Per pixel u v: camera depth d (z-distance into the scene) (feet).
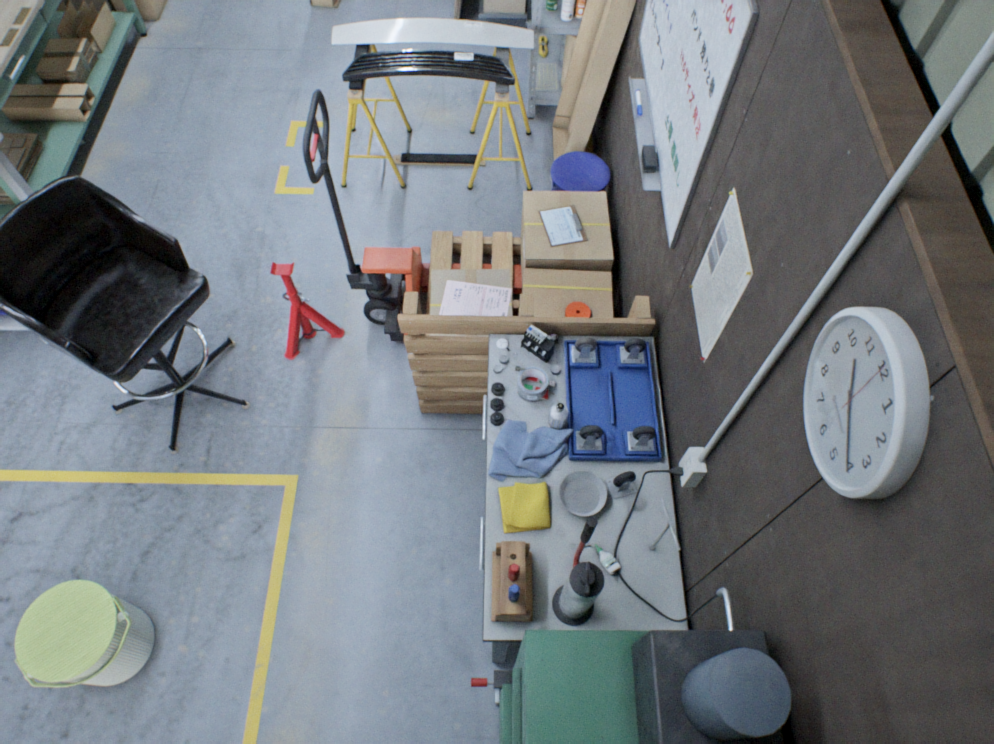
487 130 11.510
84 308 8.220
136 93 13.826
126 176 12.701
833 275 3.803
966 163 3.504
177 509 9.616
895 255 3.299
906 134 3.449
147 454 10.010
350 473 9.937
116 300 8.277
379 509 9.684
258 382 10.635
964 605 2.770
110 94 13.798
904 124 3.485
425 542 9.468
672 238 7.294
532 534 6.881
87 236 8.347
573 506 6.982
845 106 3.792
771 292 4.787
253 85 14.009
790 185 4.498
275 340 11.015
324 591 9.115
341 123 13.507
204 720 8.328
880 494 3.299
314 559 9.319
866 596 3.504
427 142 13.295
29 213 7.700
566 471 7.219
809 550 4.147
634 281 9.502
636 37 9.594
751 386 4.962
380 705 8.457
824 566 3.956
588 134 11.695
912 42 3.975
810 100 4.221
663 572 6.723
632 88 8.686
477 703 8.493
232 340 10.998
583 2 11.851
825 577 3.941
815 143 4.149
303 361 10.836
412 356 8.706
